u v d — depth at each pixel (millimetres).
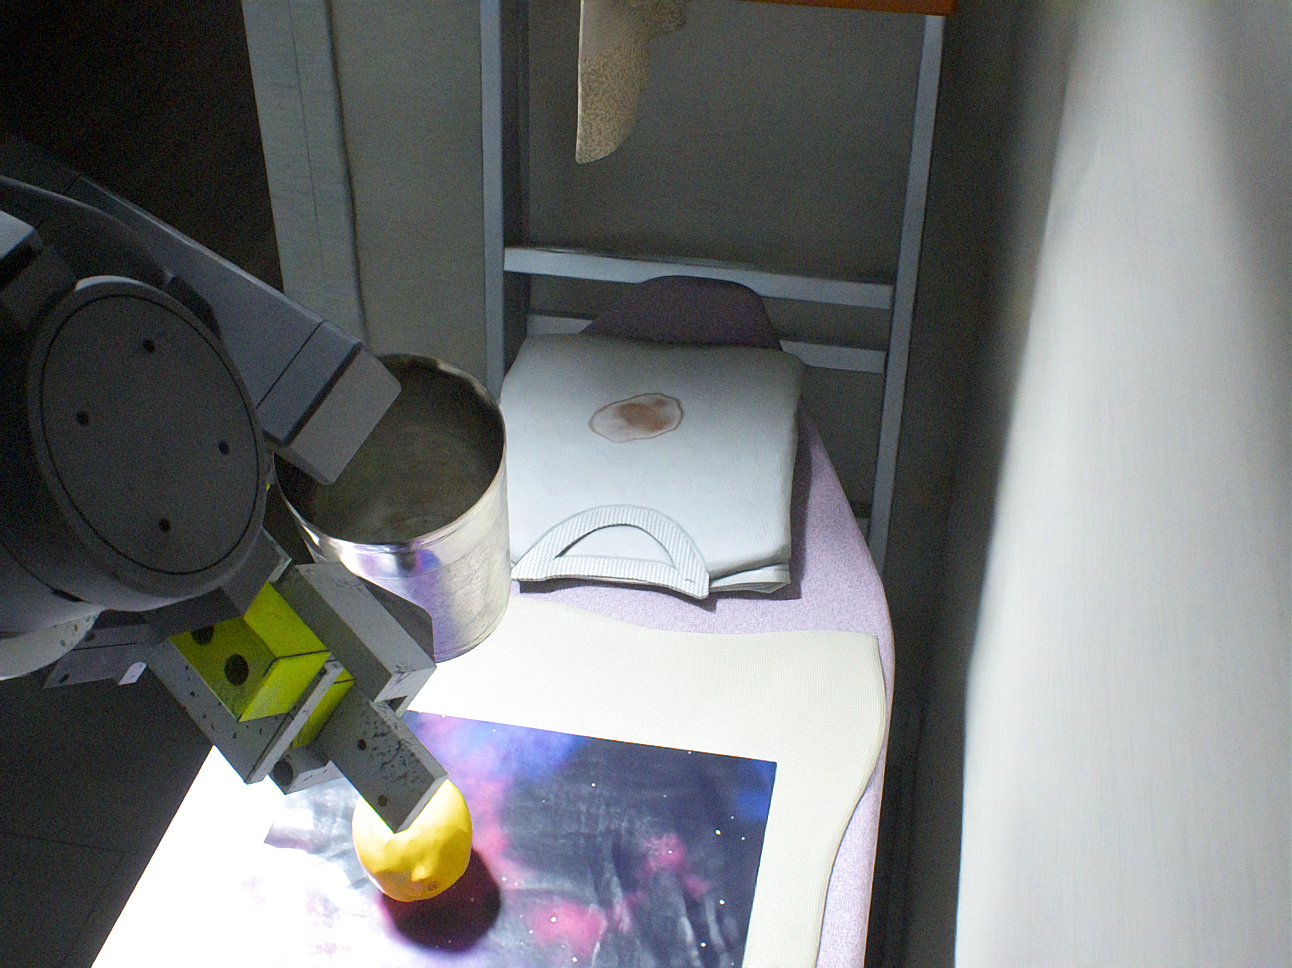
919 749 1870
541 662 896
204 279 391
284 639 401
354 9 1586
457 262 1732
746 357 1101
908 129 1552
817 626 921
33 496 285
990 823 702
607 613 929
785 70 1540
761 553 949
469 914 762
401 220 1715
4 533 294
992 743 746
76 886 1879
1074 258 618
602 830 802
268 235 3085
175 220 3130
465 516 502
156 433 310
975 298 1643
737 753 844
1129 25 519
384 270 1756
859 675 889
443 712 866
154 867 786
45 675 385
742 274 1510
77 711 2099
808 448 1055
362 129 1661
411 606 503
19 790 1993
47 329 293
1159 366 369
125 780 2007
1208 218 327
